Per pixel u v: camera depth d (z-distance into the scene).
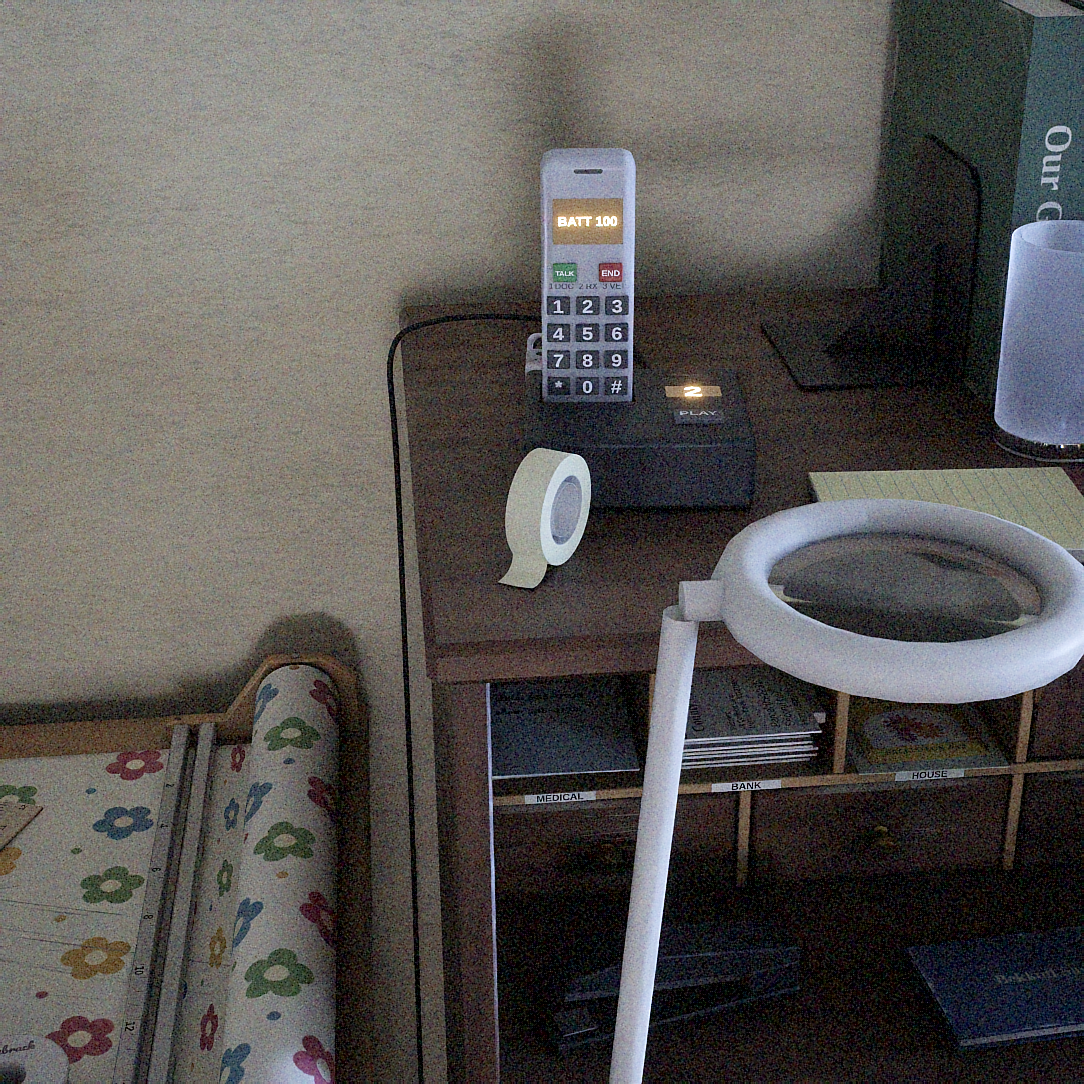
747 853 1.185
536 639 0.805
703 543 0.893
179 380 1.291
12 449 1.301
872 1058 1.048
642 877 0.718
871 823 1.183
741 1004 1.084
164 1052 1.005
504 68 1.218
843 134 1.262
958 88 1.080
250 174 1.232
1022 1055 1.050
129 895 1.162
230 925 1.132
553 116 1.236
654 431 0.922
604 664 0.810
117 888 1.169
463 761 0.855
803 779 1.163
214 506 1.336
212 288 1.264
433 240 1.265
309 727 1.229
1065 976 1.097
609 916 1.170
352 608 1.385
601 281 0.931
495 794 1.146
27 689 1.387
